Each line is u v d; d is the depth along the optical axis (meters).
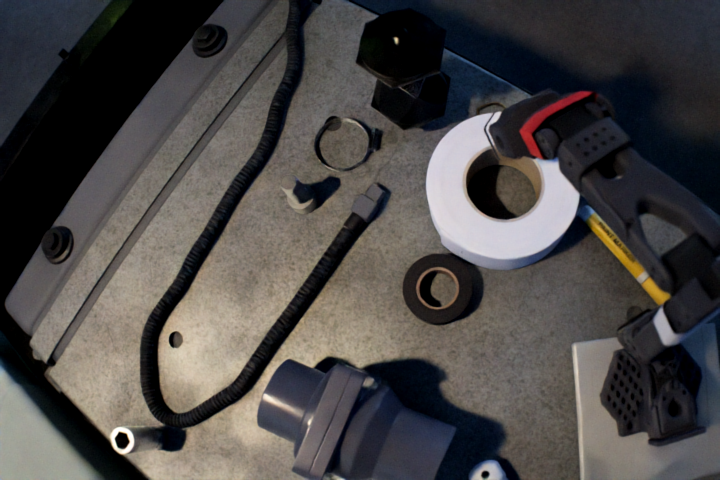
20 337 0.812
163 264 0.702
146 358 0.659
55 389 0.781
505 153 0.523
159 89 0.778
